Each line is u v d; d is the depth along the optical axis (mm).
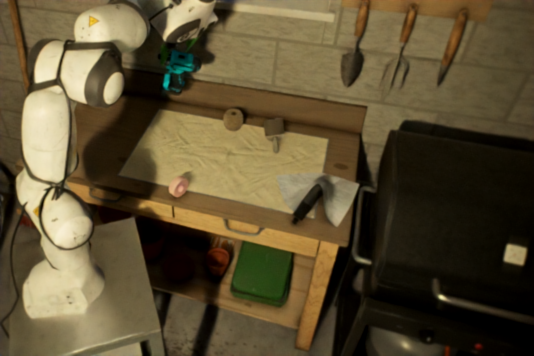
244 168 1697
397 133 1471
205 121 1904
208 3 1248
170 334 2142
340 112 1787
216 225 1685
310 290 1761
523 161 1359
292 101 1823
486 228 1206
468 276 1199
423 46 1548
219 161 1729
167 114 1945
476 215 1217
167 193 1620
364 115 1763
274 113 1887
